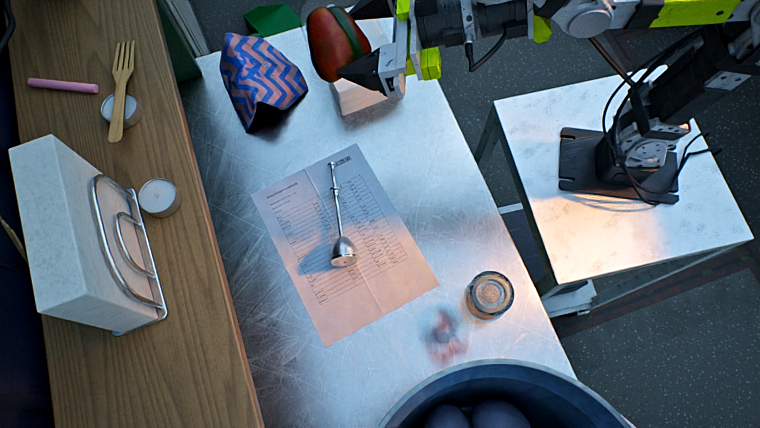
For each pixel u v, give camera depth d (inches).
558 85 79.52
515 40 82.57
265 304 32.14
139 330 19.32
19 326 19.44
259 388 30.42
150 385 18.63
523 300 31.96
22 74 23.41
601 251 34.51
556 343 31.03
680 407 63.22
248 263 33.08
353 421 29.70
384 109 36.87
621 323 66.85
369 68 21.99
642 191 35.54
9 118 23.59
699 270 69.09
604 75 80.00
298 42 39.03
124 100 21.86
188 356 18.96
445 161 35.36
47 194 15.81
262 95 34.11
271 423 29.74
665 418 62.81
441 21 21.99
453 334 31.31
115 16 24.47
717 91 25.31
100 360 18.96
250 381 18.81
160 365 18.86
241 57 34.93
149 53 23.70
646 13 20.28
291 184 34.92
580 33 21.31
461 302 31.98
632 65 80.55
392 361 30.83
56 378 18.77
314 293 32.30
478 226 33.69
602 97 38.65
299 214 34.15
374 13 25.14
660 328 66.54
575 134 37.16
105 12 24.57
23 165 16.17
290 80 36.51
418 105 36.93
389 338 31.30
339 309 31.92
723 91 25.34
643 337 66.19
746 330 66.27
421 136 36.06
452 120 36.46
